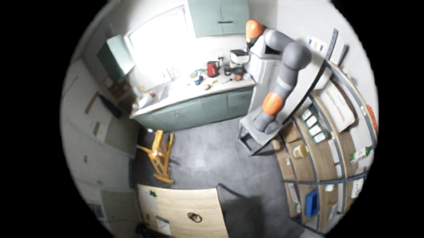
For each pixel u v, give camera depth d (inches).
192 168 55.64
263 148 57.91
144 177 50.29
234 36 38.98
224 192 45.00
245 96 52.16
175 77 50.98
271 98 21.36
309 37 16.15
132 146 61.94
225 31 28.04
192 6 15.75
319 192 11.13
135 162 57.69
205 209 21.16
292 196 30.05
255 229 24.37
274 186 41.66
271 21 28.53
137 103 43.02
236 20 23.63
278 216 26.77
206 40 39.12
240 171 51.79
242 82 43.67
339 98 9.66
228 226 29.26
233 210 36.84
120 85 40.16
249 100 56.02
